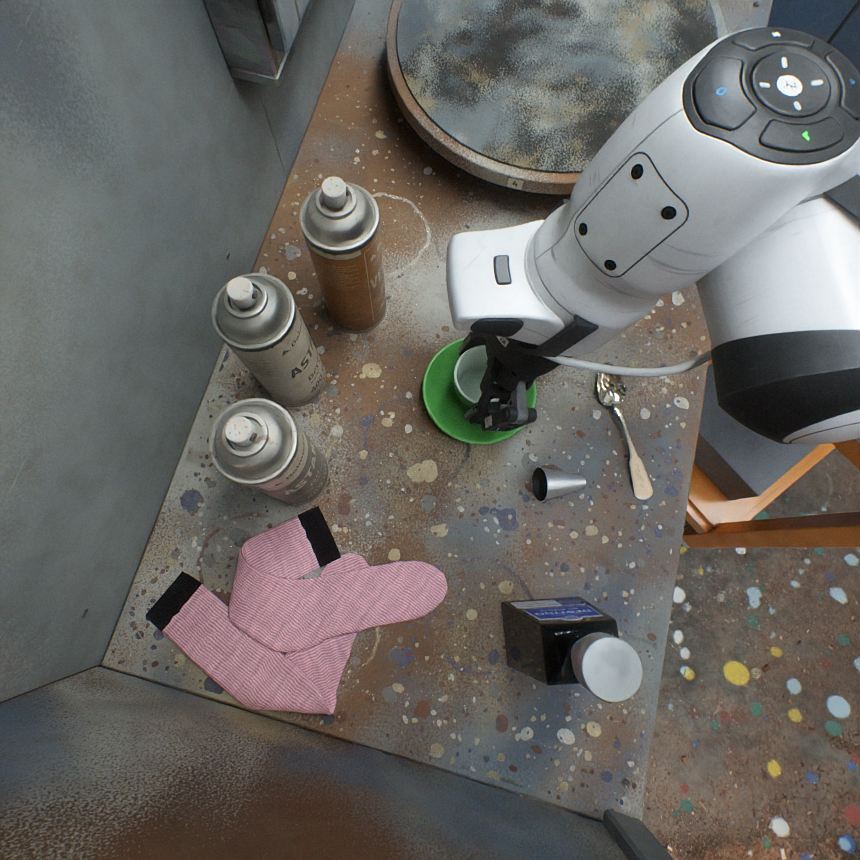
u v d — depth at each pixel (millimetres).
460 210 627
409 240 618
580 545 536
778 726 1258
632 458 549
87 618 472
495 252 337
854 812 1220
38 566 391
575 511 544
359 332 587
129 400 446
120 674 505
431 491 549
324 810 365
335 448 560
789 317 260
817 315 252
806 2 1180
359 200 419
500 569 531
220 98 459
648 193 237
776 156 208
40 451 361
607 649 346
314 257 456
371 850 334
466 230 621
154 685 501
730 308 287
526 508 545
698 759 1242
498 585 527
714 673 1284
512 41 590
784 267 264
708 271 271
